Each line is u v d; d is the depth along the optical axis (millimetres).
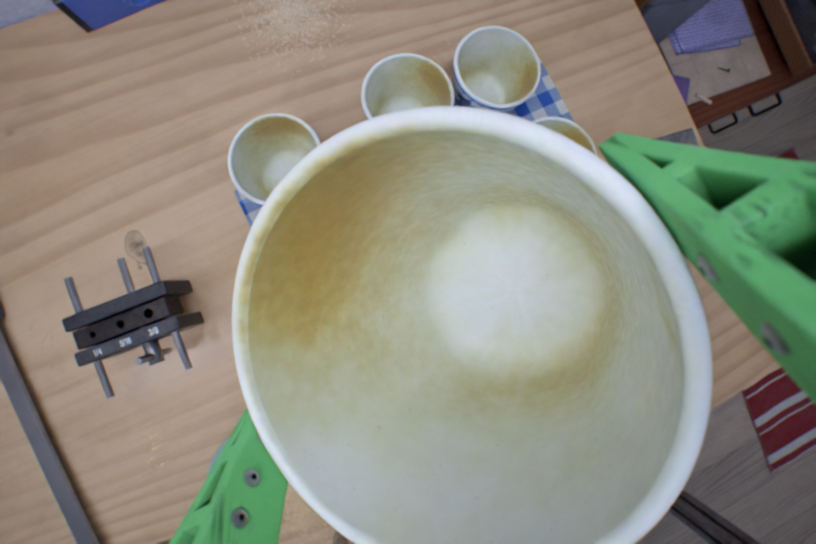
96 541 410
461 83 391
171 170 447
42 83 436
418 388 122
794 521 1438
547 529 73
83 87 440
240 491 76
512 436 108
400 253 125
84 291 433
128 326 379
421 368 129
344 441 96
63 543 421
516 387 131
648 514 57
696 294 52
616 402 87
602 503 68
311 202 82
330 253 99
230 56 458
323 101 466
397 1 478
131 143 444
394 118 65
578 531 67
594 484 75
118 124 443
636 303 84
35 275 428
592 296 126
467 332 144
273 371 90
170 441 437
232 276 450
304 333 99
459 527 82
